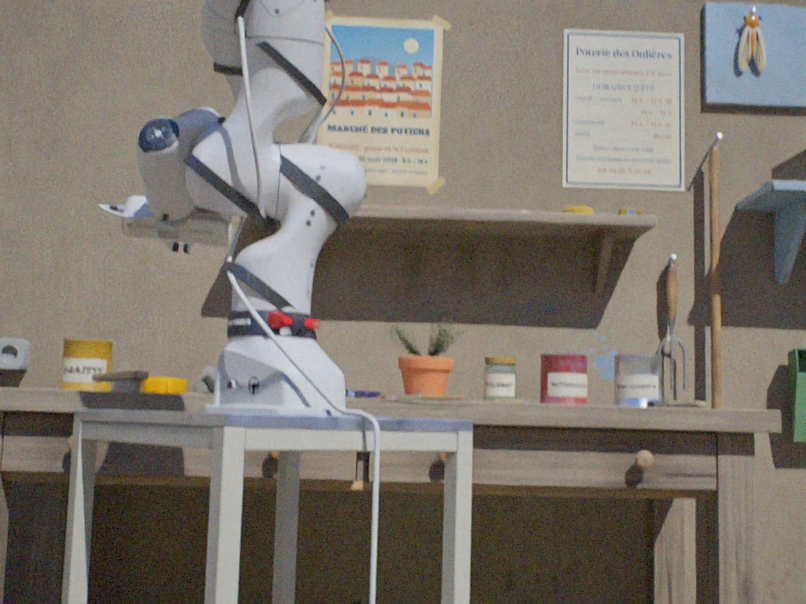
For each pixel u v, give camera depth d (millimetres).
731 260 2451
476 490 1835
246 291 1379
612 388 2404
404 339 2277
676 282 2408
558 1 2517
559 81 2492
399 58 2486
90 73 2460
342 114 2465
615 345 2417
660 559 2222
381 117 2467
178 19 2483
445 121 2472
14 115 2441
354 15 2497
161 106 2455
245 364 1342
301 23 1368
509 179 2459
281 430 1164
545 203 2454
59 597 2175
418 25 2498
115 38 2472
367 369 2393
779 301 2442
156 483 1820
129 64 2465
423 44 2492
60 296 2392
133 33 2475
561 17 2513
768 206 2406
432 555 2345
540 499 2368
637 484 1824
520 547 2353
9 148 2431
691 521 2372
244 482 1824
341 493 2356
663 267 2444
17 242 2404
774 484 2388
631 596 2347
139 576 2320
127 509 2337
